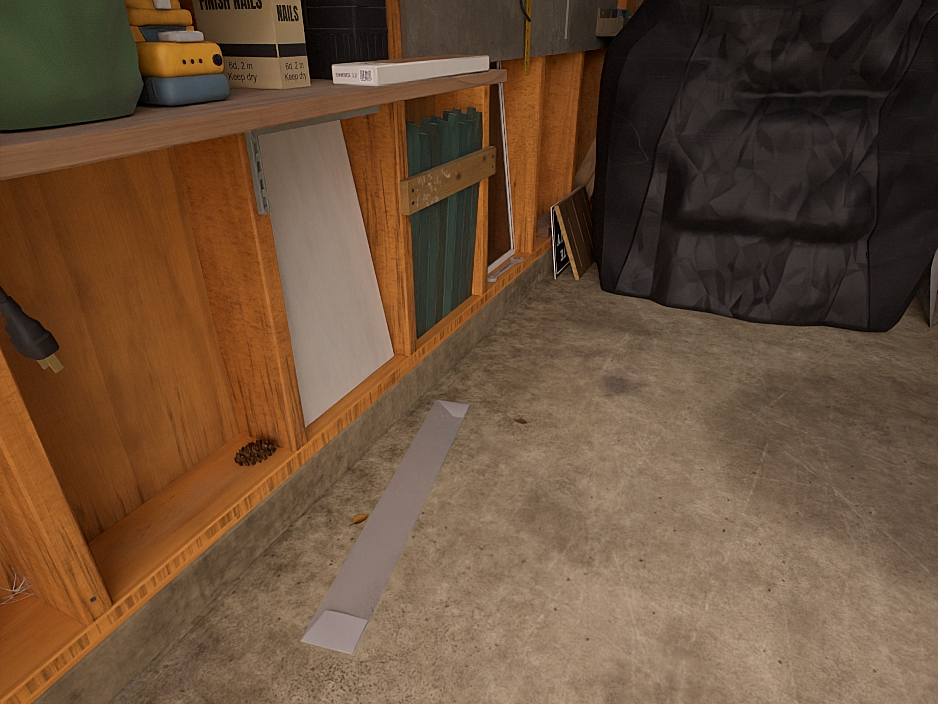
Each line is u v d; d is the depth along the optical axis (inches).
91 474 35.20
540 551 42.72
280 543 43.43
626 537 43.87
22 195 28.80
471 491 48.23
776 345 70.10
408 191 48.23
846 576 40.73
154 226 35.46
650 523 45.10
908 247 66.84
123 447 36.75
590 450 52.86
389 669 34.91
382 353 54.34
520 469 50.61
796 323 74.18
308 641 36.40
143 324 36.19
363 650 35.98
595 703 33.14
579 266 88.41
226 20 25.76
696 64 69.16
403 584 40.22
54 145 15.49
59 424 32.83
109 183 32.49
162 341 37.66
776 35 64.62
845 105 64.82
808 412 57.97
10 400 25.09
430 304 59.57
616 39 72.10
